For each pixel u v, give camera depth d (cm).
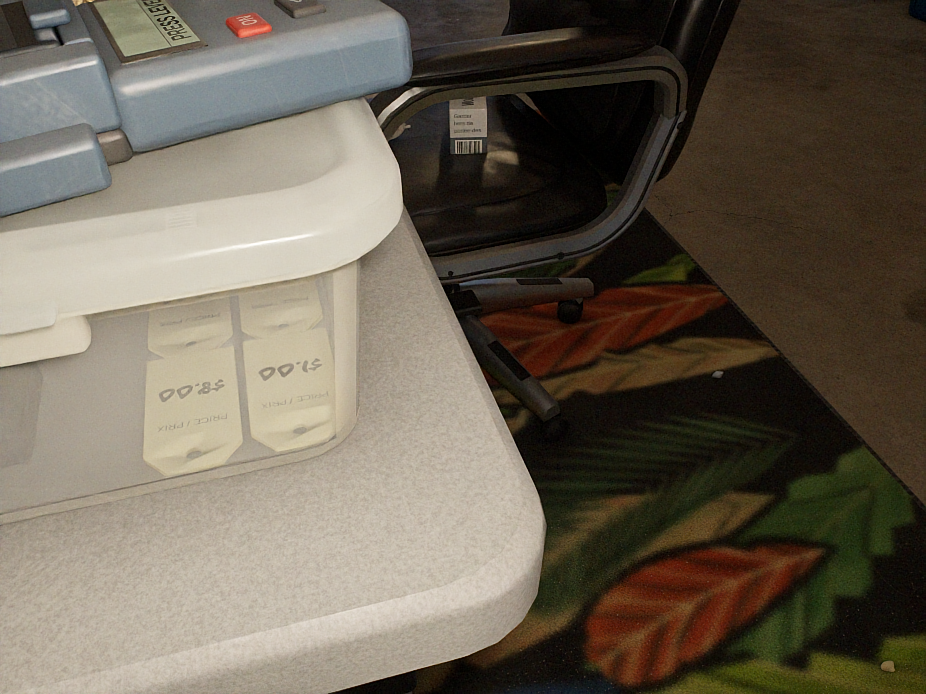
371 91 31.7
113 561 31.3
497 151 122.7
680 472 132.7
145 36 29.7
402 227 50.7
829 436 138.2
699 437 138.9
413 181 116.8
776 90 261.4
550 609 113.3
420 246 49.2
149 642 28.5
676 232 193.3
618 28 97.6
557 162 124.1
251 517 32.8
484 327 143.0
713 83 267.3
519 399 137.0
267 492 33.9
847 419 142.2
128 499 33.7
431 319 43.1
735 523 124.2
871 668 105.0
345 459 35.2
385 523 32.4
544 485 131.3
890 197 204.3
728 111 248.9
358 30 30.1
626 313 167.4
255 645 28.5
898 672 104.4
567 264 182.4
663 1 104.1
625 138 118.0
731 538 122.0
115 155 28.2
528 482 34.2
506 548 31.3
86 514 33.1
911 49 289.2
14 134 26.3
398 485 34.0
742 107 251.1
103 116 27.3
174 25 30.6
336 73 30.4
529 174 119.4
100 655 28.1
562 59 92.6
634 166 113.2
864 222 194.9
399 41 30.9
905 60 280.6
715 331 161.9
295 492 33.8
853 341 159.2
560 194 118.2
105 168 26.6
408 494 33.6
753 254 184.9
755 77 270.7
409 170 118.5
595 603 113.9
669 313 167.0
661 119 109.3
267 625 28.9
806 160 221.5
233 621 29.1
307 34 29.5
